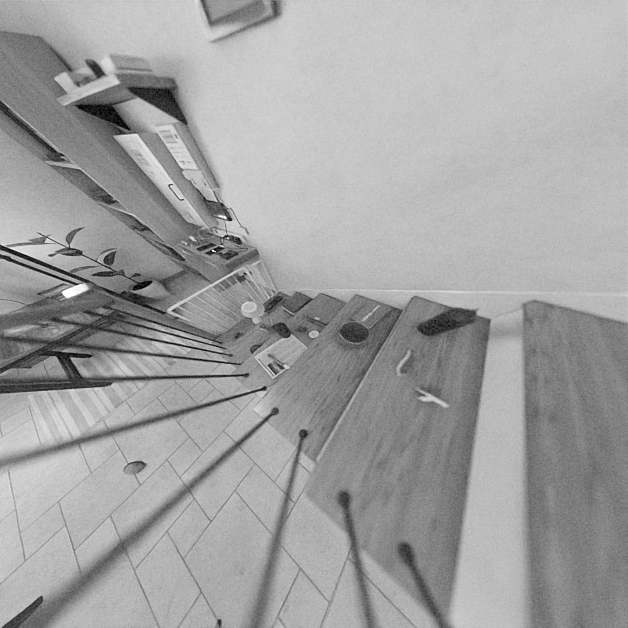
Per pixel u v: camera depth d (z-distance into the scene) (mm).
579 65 227
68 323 386
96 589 730
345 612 671
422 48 273
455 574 292
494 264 491
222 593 711
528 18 220
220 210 968
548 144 288
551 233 377
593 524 227
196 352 1497
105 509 887
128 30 465
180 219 1269
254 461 989
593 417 306
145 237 1712
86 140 791
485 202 389
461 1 231
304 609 679
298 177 576
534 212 363
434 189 417
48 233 1301
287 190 645
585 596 194
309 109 410
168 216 1202
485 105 287
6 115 928
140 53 499
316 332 979
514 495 294
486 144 320
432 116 325
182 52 444
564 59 229
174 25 406
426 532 323
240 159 635
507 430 366
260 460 990
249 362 909
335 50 318
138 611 692
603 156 272
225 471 965
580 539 220
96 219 1444
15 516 885
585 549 215
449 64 273
